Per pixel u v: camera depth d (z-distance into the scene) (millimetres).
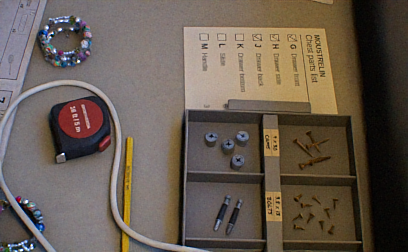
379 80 974
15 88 891
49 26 925
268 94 909
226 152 859
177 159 857
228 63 930
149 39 946
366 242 814
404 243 813
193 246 793
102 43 939
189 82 912
